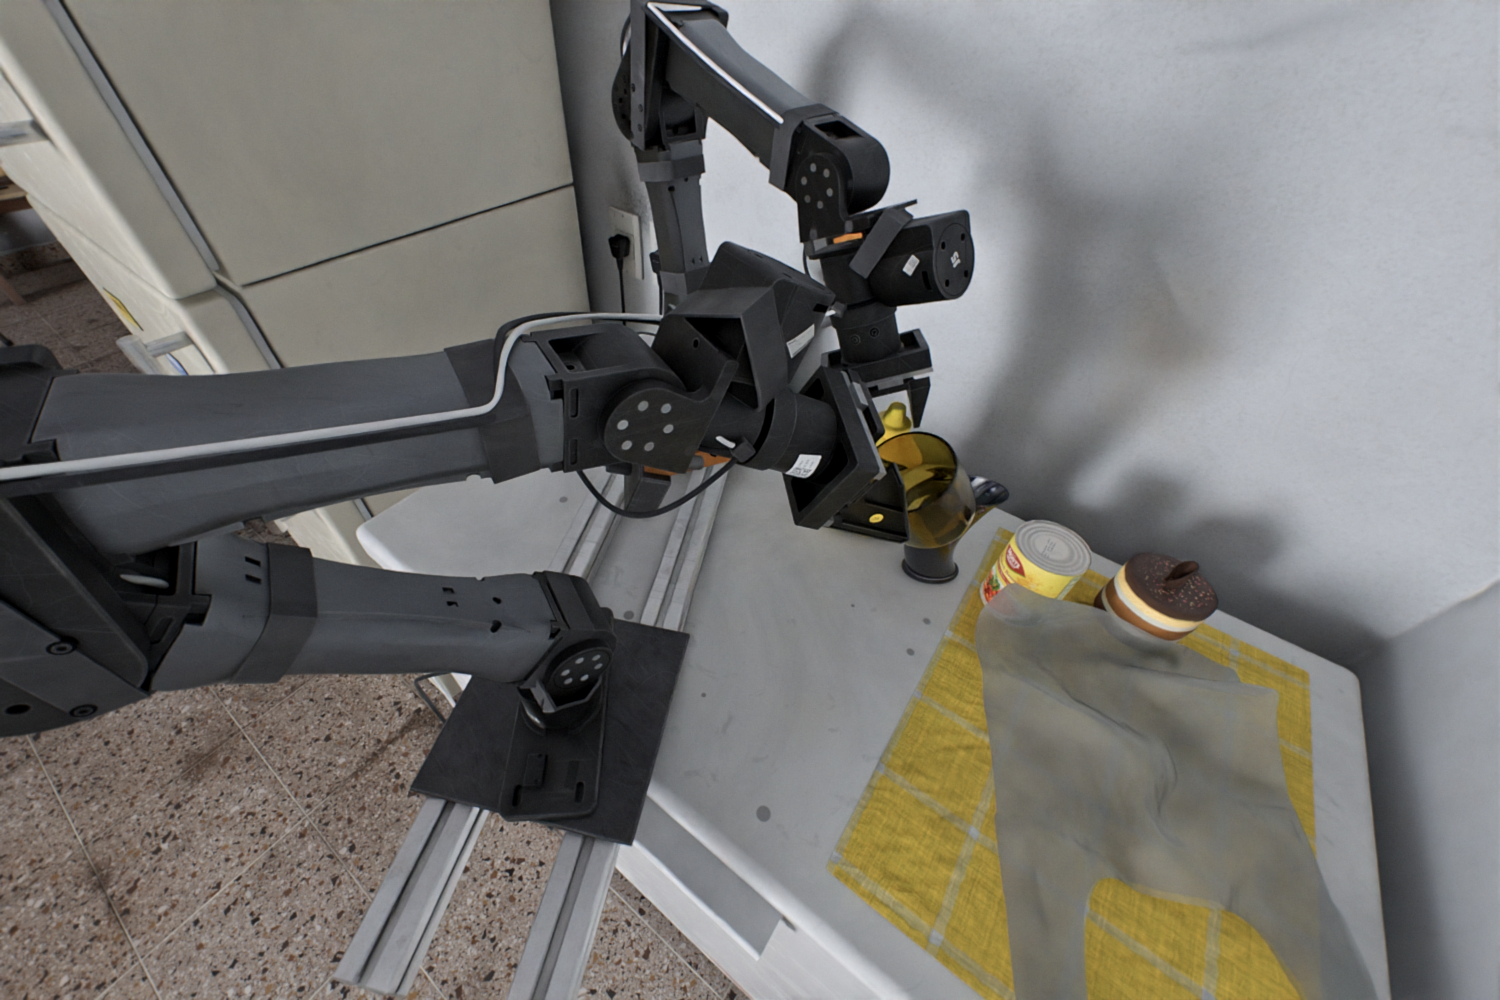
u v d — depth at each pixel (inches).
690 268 26.22
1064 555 22.91
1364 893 18.37
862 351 20.42
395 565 26.11
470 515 28.25
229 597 9.71
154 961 40.85
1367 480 23.59
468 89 30.37
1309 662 24.35
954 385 32.30
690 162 23.90
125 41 20.31
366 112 27.13
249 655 10.27
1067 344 27.55
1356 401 22.42
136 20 20.30
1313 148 19.44
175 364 34.89
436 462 9.89
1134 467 28.90
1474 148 17.51
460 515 28.23
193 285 24.86
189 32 21.45
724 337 12.31
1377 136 18.49
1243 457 25.79
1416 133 18.00
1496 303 18.95
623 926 43.42
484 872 45.48
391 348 33.39
